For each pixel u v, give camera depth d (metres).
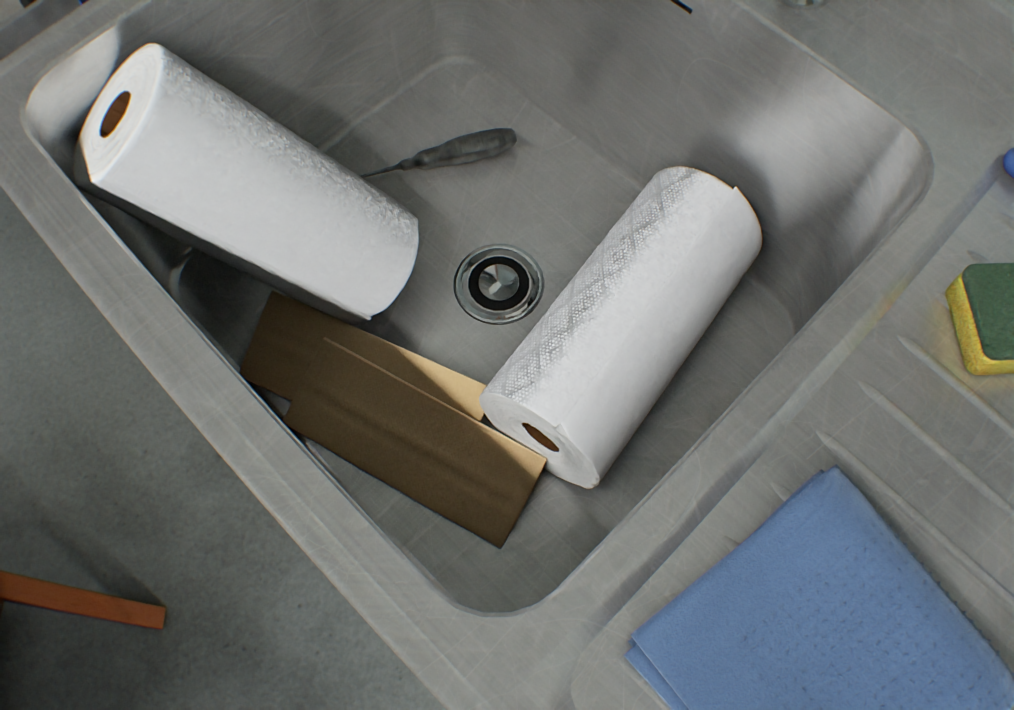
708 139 0.786
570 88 0.894
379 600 0.466
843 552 0.446
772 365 0.528
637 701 0.452
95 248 0.558
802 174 0.724
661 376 0.731
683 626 0.445
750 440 0.507
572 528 0.768
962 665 0.414
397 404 0.785
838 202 0.713
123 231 0.767
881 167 0.651
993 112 0.613
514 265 0.877
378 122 0.951
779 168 0.741
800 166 0.720
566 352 0.703
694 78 0.746
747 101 0.716
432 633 0.460
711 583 0.454
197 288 0.864
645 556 0.479
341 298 0.768
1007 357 0.504
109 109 0.648
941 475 0.504
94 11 0.648
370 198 0.762
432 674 0.450
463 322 0.851
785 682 0.435
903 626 0.429
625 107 0.847
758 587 0.453
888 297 0.550
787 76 0.665
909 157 0.619
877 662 0.431
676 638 0.443
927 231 0.568
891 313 0.549
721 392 0.822
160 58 0.616
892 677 0.426
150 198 0.626
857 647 0.435
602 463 0.703
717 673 0.435
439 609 0.466
